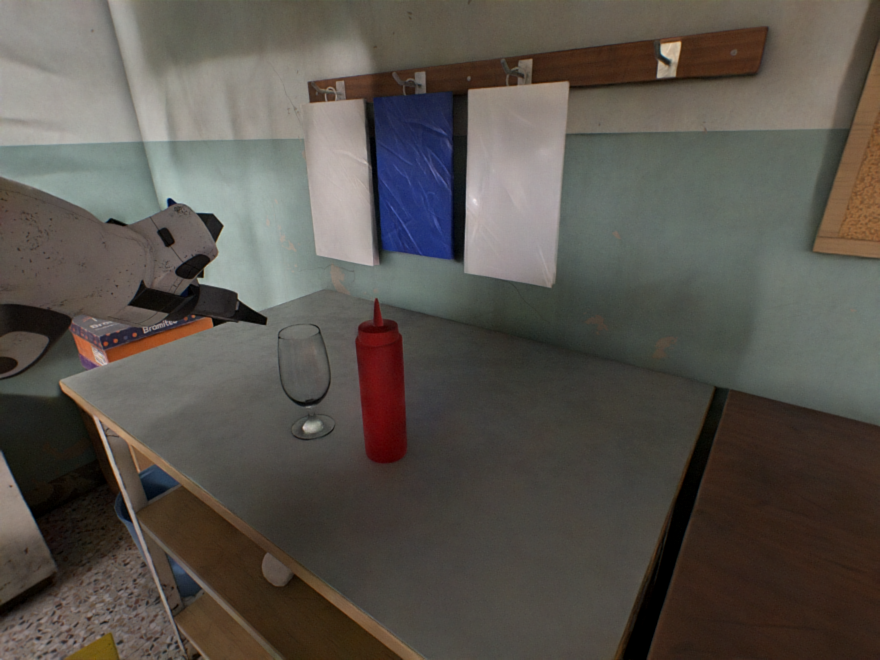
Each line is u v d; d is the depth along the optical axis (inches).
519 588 16.57
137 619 48.39
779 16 21.99
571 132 29.28
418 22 32.90
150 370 32.82
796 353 26.13
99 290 15.36
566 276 32.72
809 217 23.81
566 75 27.77
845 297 24.03
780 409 26.45
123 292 16.01
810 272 24.54
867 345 24.15
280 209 49.28
